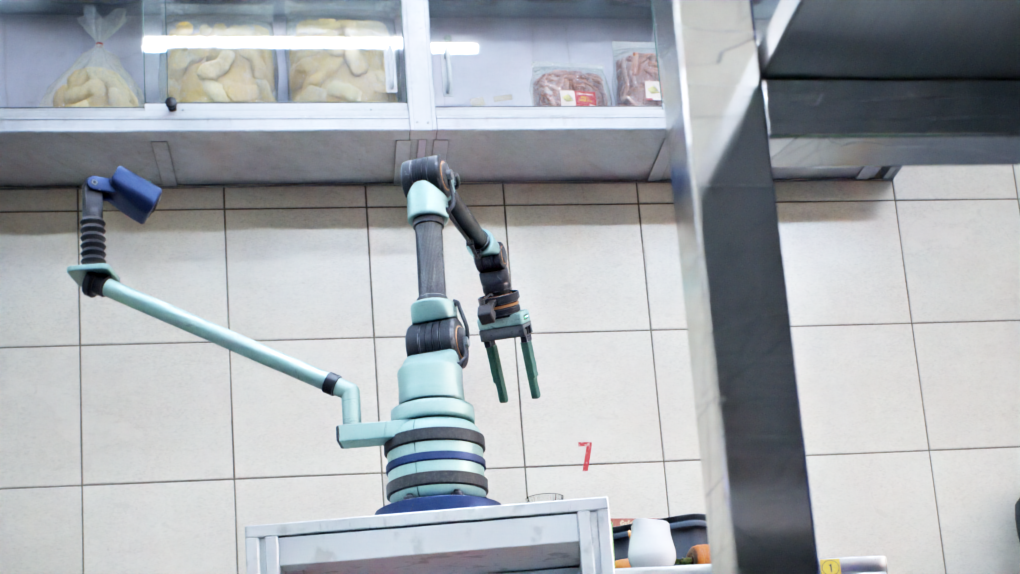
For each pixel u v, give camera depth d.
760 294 0.556
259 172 3.254
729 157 0.566
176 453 3.152
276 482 3.170
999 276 3.531
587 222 3.406
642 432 3.315
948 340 3.475
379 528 1.886
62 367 3.157
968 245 3.537
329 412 3.220
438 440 2.033
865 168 3.473
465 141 3.195
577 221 3.403
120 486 3.120
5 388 3.129
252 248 3.275
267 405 3.204
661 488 3.293
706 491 0.563
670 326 3.380
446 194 2.213
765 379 0.549
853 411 3.400
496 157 3.278
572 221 3.401
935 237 3.528
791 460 0.543
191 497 3.137
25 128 2.999
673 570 2.306
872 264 3.489
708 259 0.556
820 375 3.408
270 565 1.870
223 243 3.268
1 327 3.156
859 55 0.571
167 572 3.096
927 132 0.586
